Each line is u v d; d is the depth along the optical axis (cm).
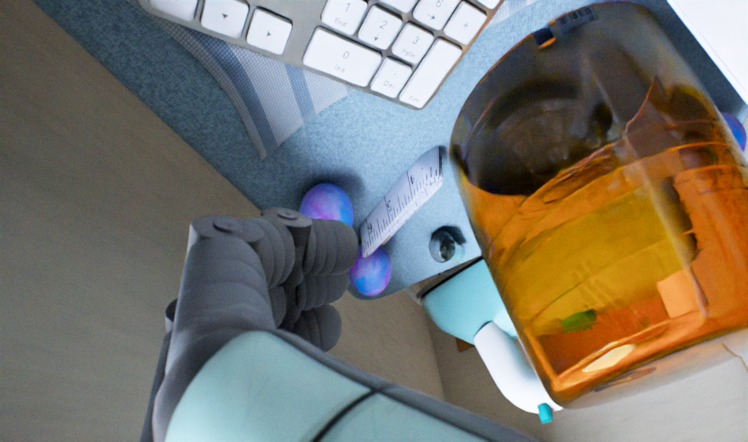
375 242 30.6
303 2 17.3
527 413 95.9
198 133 22.3
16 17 21.8
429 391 89.0
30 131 20.7
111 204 24.1
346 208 26.2
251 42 18.0
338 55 19.4
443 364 106.9
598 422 90.4
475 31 20.0
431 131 26.4
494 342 42.3
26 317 18.0
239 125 22.5
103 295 21.8
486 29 21.6
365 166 27.4
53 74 23.0
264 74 20.4
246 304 5.6
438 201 32.5
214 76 19.9
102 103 25.7
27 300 18.2
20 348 17.4
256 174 25.6
